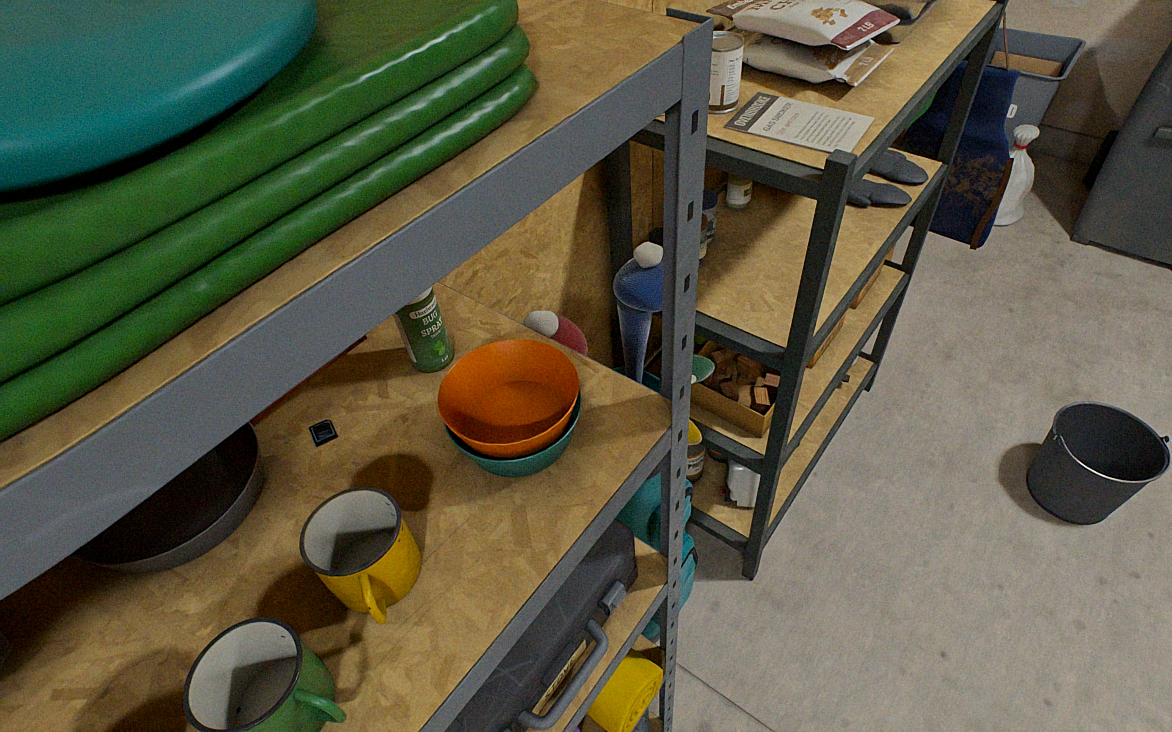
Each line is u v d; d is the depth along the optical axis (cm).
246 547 66.8
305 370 30.2
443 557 65.1
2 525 22.9
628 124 42.9
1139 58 306.3
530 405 73.3
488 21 33.9
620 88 40.7
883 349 229.7
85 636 61.5
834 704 176.0
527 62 43.2
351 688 57.3
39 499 23.3
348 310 30.7
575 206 129.8
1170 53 241.5
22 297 22.8
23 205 24.3
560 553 64.8
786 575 200.2
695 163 52.5
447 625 60.6
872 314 194.4
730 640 188.2
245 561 65.8
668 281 64.9
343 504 62.0
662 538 102.2
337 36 33.3
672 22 46.6
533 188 37.8
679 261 57.6
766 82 127.2
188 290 26.5
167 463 26.5
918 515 211.7
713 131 115.9
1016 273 286.6
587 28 46.5
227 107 26.4
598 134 40.7
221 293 27.4
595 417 75.8
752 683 180.5
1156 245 279.8
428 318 76.1
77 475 23.9
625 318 119.6
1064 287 279.5
